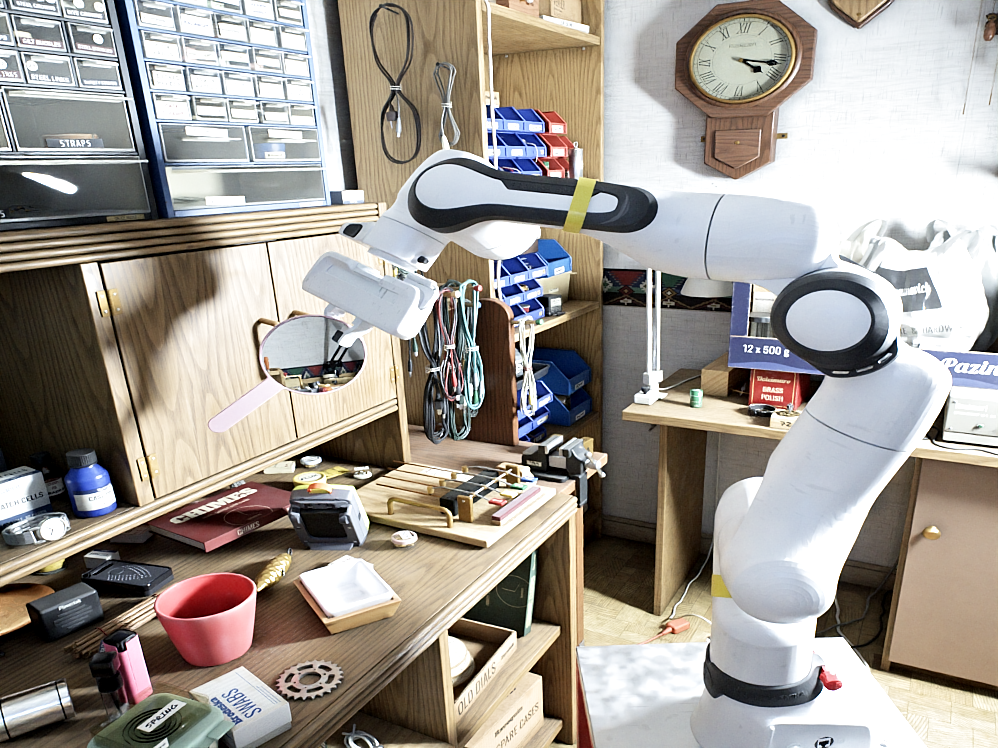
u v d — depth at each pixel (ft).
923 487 5.103
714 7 5.646
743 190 6.194
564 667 4.869
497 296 5.718
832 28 5.534
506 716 4.523
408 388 5.882
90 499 3.132
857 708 3.019
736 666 2.902
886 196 5.754
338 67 5.268
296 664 3.004
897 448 2.469
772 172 6.050
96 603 3.294
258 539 4.037
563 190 2.567
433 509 3.992
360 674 2.935
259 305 3.654
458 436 5.143
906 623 5.487
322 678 2.898
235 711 2.582
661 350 6.994
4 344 3.288
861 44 5.489
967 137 5.402
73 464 3.098
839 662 3.603
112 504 3.212
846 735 2.978
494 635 4.555
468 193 2.635
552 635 4.661
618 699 3.392
